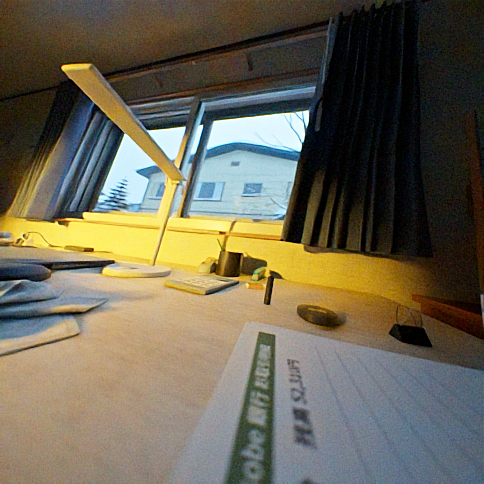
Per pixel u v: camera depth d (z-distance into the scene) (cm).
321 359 14.3
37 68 126.8
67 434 7.2
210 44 99.3
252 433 7.9
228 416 8.6
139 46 104.5
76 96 101.2
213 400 9.4
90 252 72.7
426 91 63.5
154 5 85.5
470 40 64.2
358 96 57.5
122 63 116.0
